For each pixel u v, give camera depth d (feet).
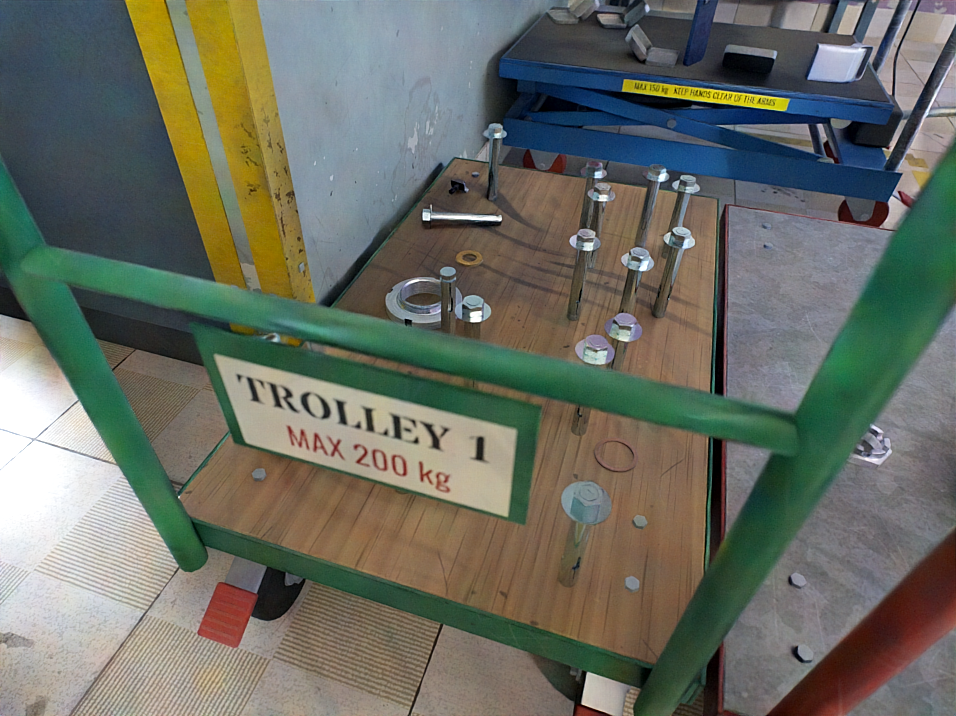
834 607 1.559
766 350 2.310
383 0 2.457
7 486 2.497
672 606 1.551
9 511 2.409
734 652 1.469
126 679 1.957
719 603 1.033
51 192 2.467
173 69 1.802
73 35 1.956
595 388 0.825
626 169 4.870
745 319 2.450
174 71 1.805
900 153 3.714
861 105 3.513
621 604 1.552
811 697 1.073
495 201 3.149
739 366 2.239
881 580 1.617
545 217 3.035
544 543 1.677
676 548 1.675
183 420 2.785
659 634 1.497
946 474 1.886
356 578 1.613
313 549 1.649
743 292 2.590
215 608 1.817
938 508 1.792
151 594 2.169
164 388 2.934
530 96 4.569
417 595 1.566
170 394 2.906
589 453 1.918
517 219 3.014
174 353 3.053
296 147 2.092
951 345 2.356
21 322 3.282
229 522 1.705
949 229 0.544
